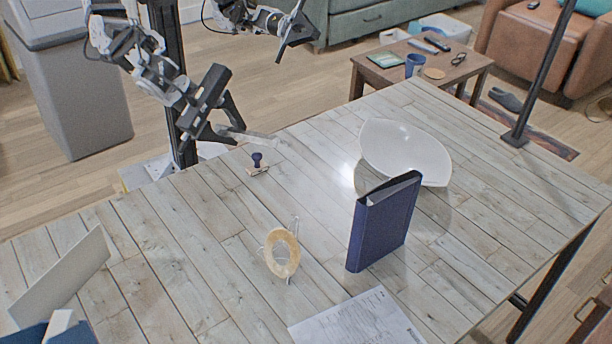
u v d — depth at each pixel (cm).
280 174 115.0
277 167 117.0
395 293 90.0
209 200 107.0
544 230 104.5
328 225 102.8
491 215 107.4
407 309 87.4
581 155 250.4
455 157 123.5
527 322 151.8
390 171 115.7
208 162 117.3
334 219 104.3
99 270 90.8
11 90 273.9
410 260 96.3
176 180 111.6
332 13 307.5
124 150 235.8
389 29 364.4
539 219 107.1
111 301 85.6
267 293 88.7
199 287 89.0
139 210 103.6
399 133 122.3
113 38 81.4
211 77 75.6
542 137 260.9
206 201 106.7
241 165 117.0
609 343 83.8
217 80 75.0
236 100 276.0
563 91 280.5
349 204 108.1
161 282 89.4
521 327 154.8
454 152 125.1
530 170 120.8
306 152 122.2
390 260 96.1
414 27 338.8
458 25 351.4
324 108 273.7
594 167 242.9
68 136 216.8
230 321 83.8
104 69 211.8
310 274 92.5
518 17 282.4
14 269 89.9
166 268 92.0
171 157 148.0
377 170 108.3
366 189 112.3
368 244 88.8
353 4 312.4
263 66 309.1
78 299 85.6
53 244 95.1
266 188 111.0
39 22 186.3
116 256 93.6
